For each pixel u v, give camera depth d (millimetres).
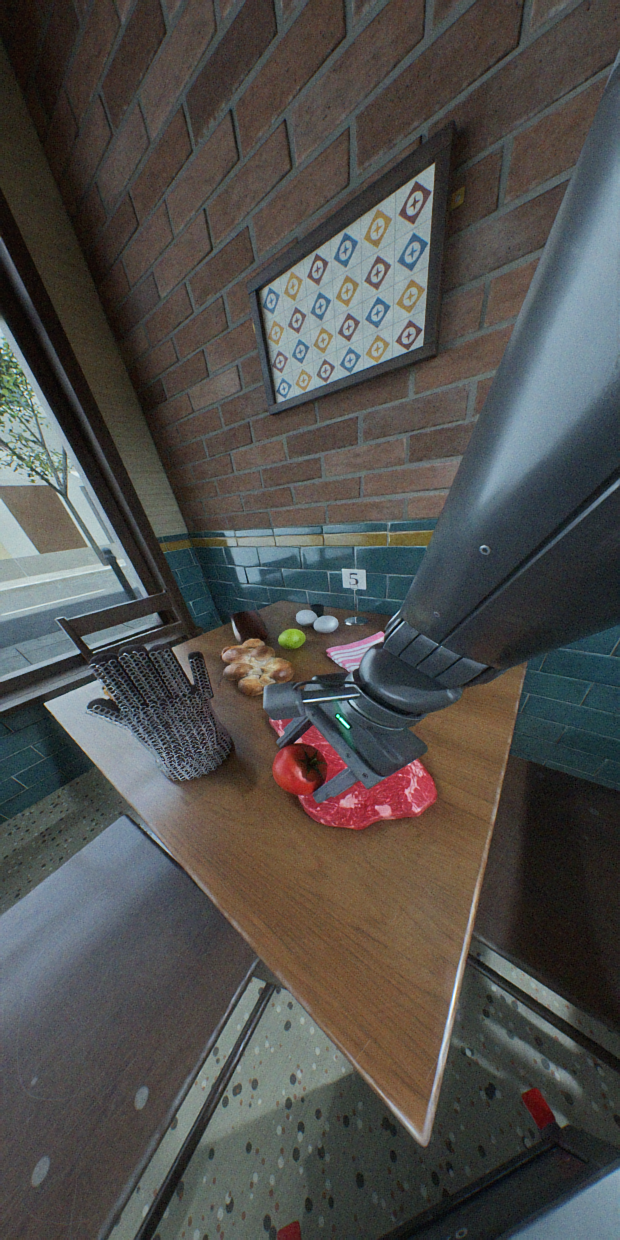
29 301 778
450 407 556
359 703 214
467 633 113
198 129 544
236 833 334
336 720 242
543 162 374
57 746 1102
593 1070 495
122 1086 320
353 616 918
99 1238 253
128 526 1159
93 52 570
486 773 372
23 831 998
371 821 320
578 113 346
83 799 1092
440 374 540
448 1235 338
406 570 790
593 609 73
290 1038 555
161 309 782
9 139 687
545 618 83
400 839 311
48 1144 294
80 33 568
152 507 1142
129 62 548
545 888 439
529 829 516
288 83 455
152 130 583
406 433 622
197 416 909
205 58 493
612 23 311
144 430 1053
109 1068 332
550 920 407
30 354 853
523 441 51
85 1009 374
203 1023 355
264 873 294
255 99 484
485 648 119
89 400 916
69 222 791
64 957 422
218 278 663
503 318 461
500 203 409
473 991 585
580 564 60
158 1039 347
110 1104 311
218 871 300
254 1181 440
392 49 391
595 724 727
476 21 350
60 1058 342
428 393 565
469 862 286
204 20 469
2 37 651
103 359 917
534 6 328
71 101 637
